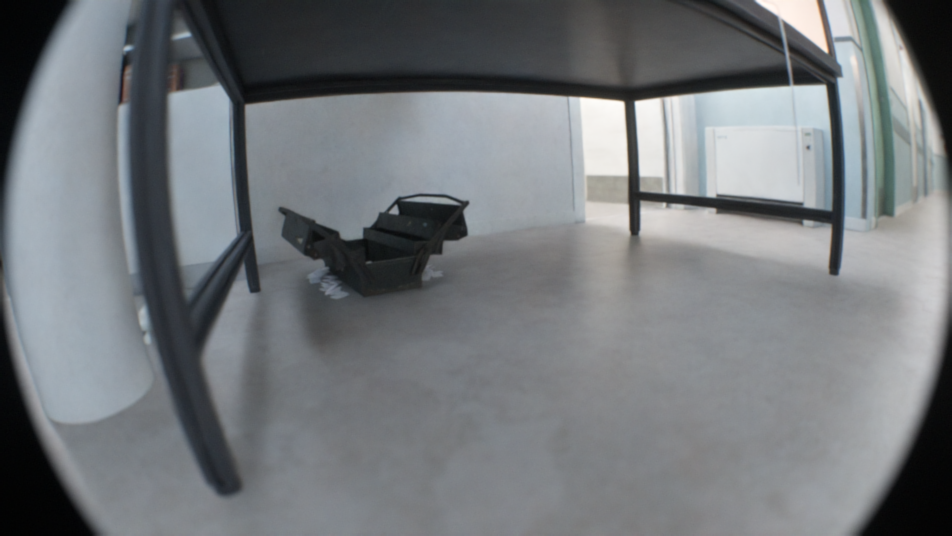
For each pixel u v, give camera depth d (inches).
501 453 21.42
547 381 29.20
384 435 23.44
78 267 19.90
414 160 86.31
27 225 16.06
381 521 16.23
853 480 12.17
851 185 74.16
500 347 35.67
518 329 39.42
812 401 20.18
